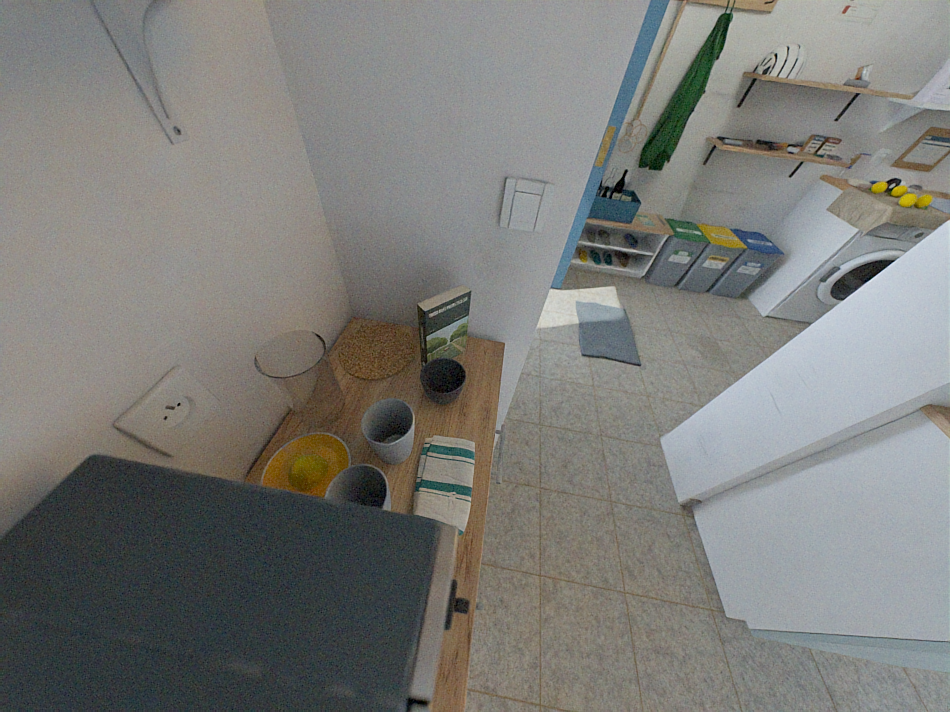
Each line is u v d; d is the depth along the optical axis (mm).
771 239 2502
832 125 1980
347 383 613
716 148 2160
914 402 706
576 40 361
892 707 990
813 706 975
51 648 168
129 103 268
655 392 1807
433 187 512
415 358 674
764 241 2348
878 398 757
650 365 1957
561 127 425
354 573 202
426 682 173
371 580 201
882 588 729
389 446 428
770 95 1922
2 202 210
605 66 373
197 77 318
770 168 2198
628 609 1099
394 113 443
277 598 190
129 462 237
